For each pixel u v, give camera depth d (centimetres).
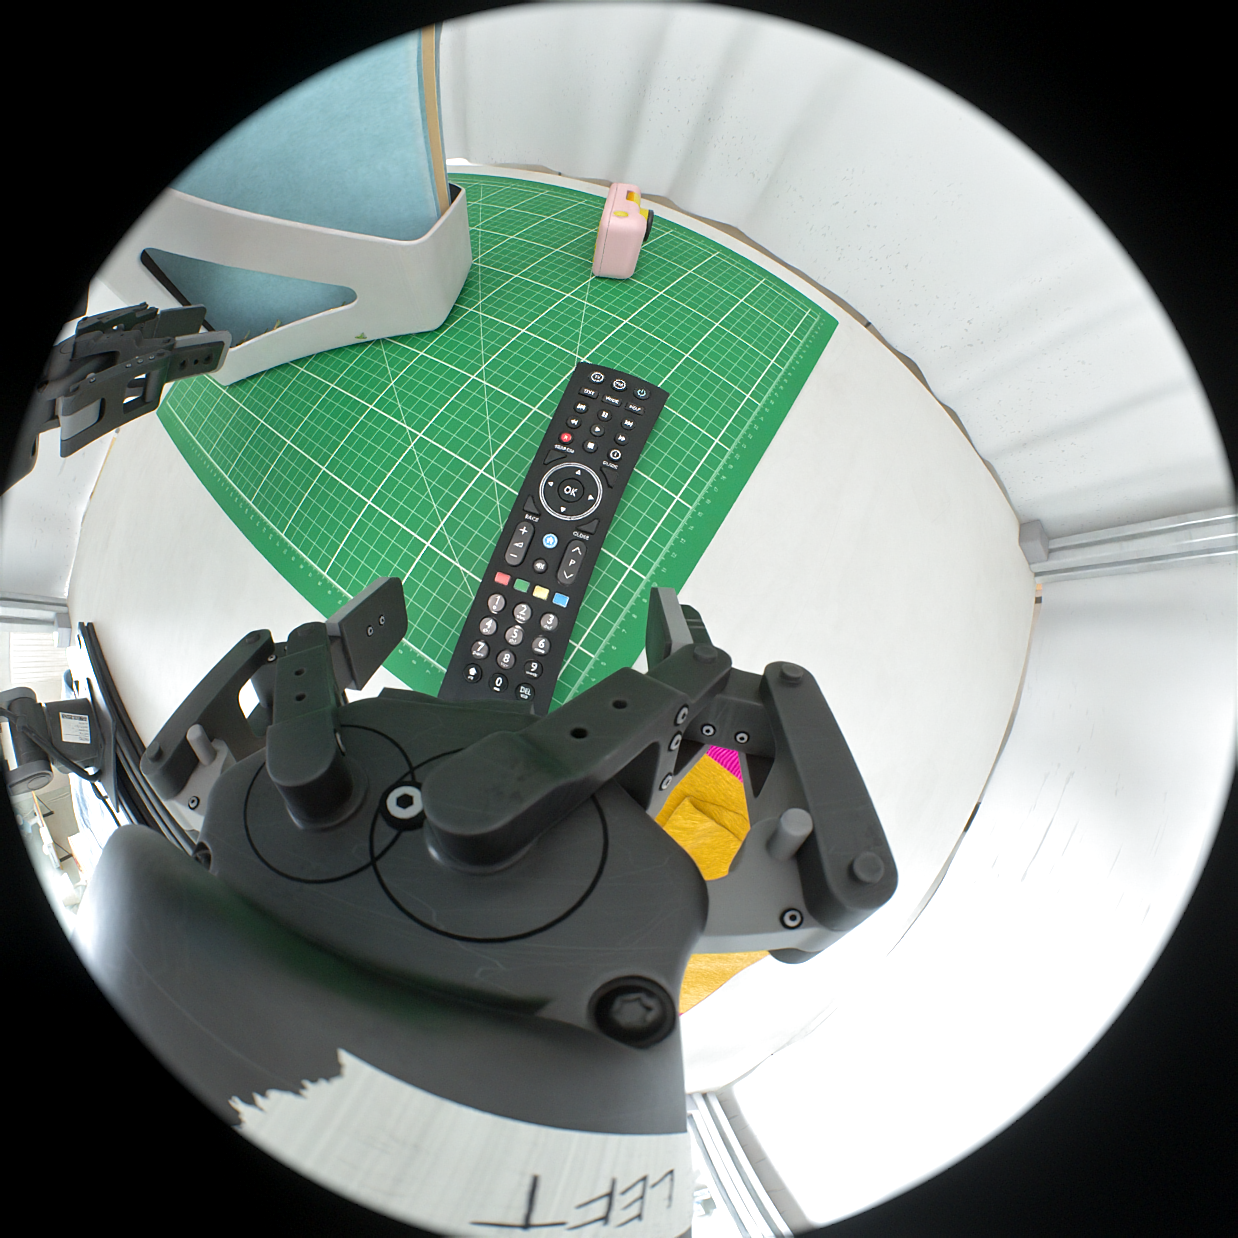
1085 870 9.0
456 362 20.2
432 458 20.0
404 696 6.8
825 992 24.1
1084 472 16.2
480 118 11.6
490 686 18.0
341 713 5.9
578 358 21.4
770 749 8.3
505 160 20.3
